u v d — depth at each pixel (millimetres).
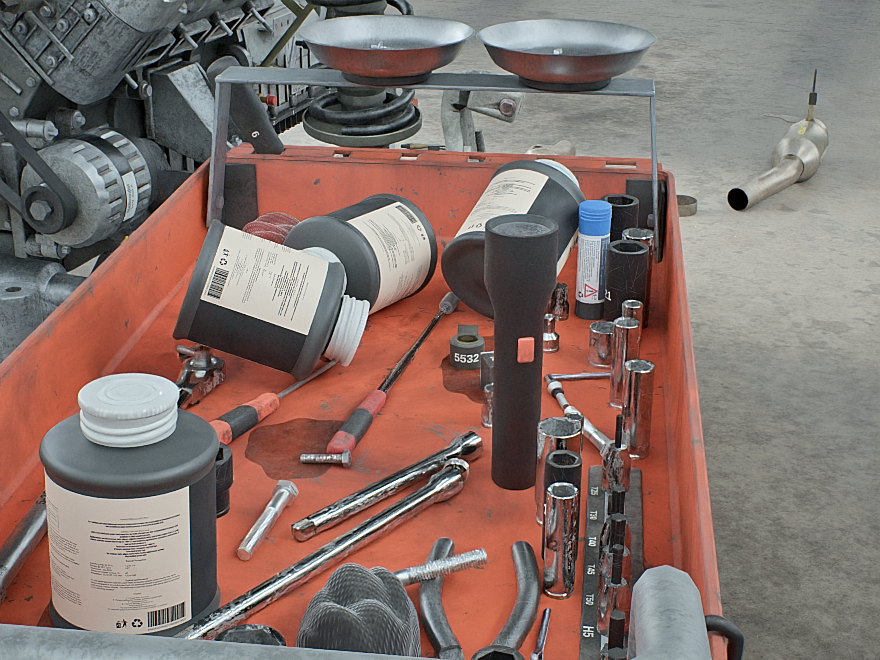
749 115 4675
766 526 2216
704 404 2625
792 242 3483
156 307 1114
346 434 890
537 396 830
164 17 1641
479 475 868
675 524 812
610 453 828
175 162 2132
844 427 2539
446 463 854
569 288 1166
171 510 675
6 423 842
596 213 1067
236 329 941
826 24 6204
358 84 1173
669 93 4966
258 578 760
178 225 1164
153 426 676
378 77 1150
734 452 2448
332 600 683
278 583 735
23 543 762
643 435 880
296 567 747
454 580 759
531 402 828
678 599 437
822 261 3355
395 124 1742
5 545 756
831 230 3570
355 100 1747
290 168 1269
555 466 749
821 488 2330
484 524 813
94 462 666
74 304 941
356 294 1039
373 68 1127
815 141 3942
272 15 2482
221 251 938
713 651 577
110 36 1630
